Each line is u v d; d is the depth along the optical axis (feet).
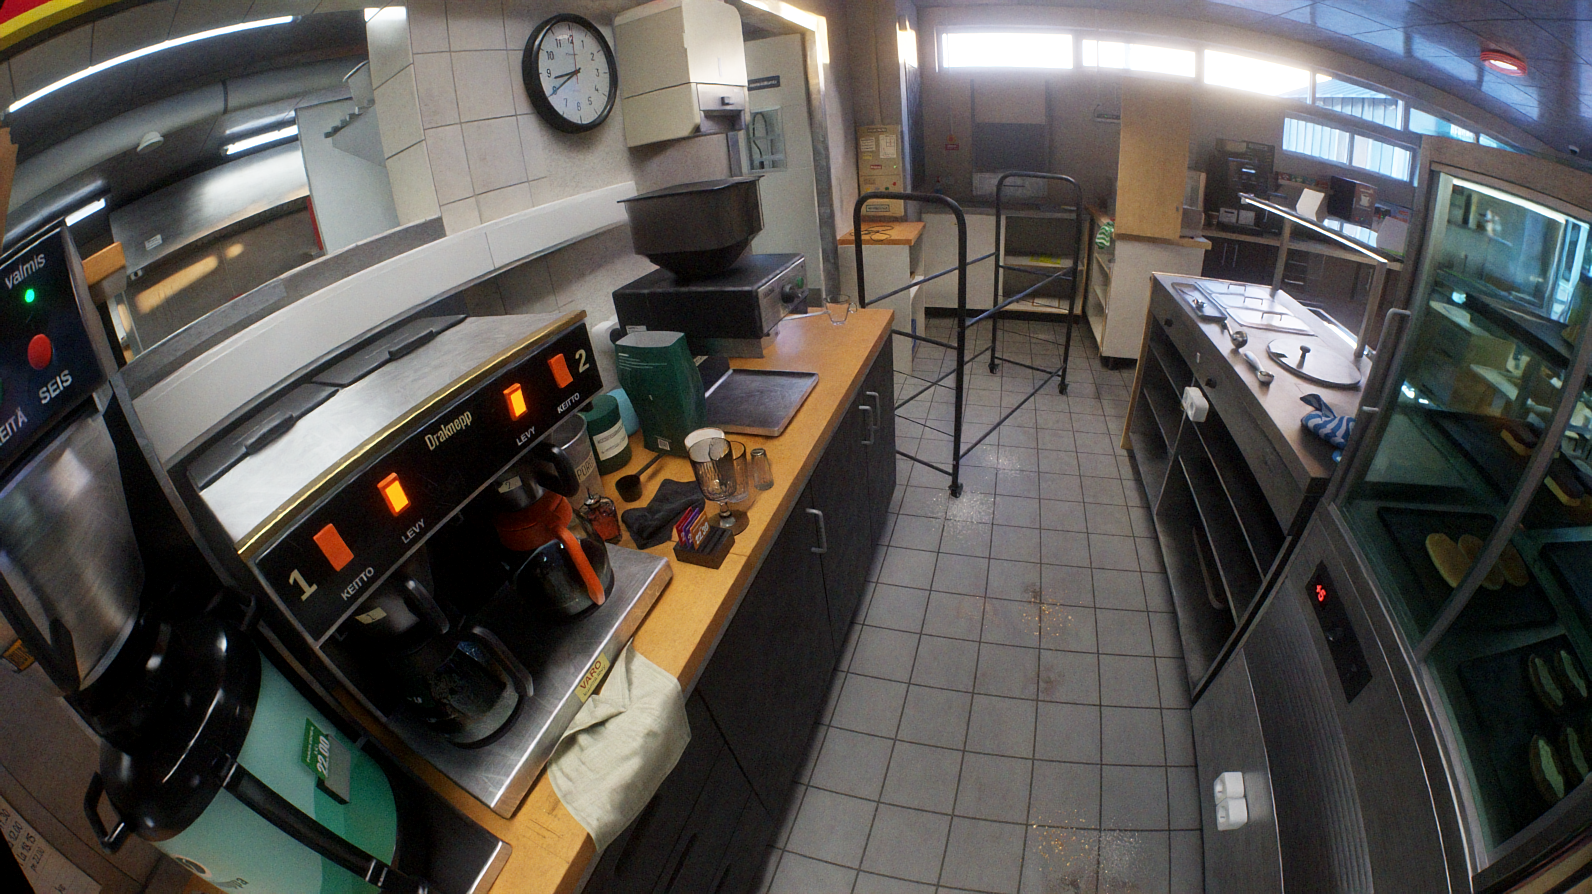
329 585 0.941
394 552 1.156
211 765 0.500
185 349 1.123
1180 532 5.819
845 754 4.340
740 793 2.860
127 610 0.442
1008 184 12.770
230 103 3.222
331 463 1.032
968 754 4.220
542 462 1.923
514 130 2.894
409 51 1.947
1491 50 3.105
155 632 0.557
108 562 0.402
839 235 10.080
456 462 1.379
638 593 2.348
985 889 3.100
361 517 1.055
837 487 4.462
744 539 2.888
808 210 9.255
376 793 1.093
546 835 1.426
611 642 2.126
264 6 1.107
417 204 2.482
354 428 1.205
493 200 2.869
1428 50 4.832
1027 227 13.285
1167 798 3.445
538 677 1.908
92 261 0.435
